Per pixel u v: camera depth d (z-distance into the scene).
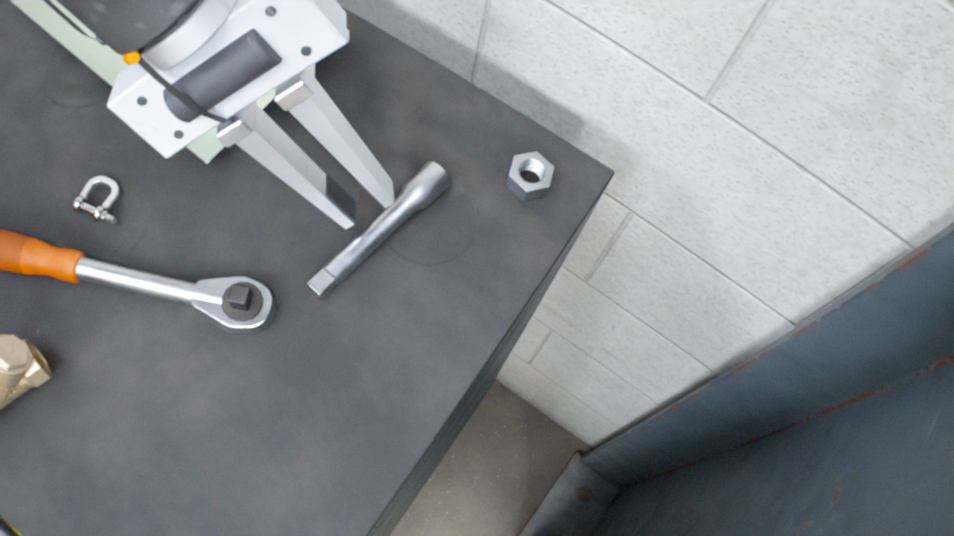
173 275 0.525
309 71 0.447
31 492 0.457
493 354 0.534
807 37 0.486
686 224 0.741
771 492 0.751
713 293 0.804
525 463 1.473
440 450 0.820
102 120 0.567
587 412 1.350
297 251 0.542
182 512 0.465
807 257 0.661
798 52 0.501
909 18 0.424
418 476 0.677
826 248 0.635
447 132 0.591
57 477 0.463
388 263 0.545
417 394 0.511
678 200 0.719
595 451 1.354
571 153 0.595
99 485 0.465
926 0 0.407
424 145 0.585
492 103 0.605
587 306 1.019
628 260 0.862
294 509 0.474
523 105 0.757
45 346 0.495
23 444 0.468
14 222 0.527
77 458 0.469
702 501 0.942
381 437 0.498
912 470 0.518
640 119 0.664
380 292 0.536
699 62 0.568
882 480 0.552
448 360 0.522
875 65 0.467
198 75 0.411
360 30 0.621
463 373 0.520
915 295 0.542
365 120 0.588
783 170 0.599
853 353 0.649
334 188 0.518
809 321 0.667
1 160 0.545
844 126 0.523
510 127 0.598
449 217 0.564
